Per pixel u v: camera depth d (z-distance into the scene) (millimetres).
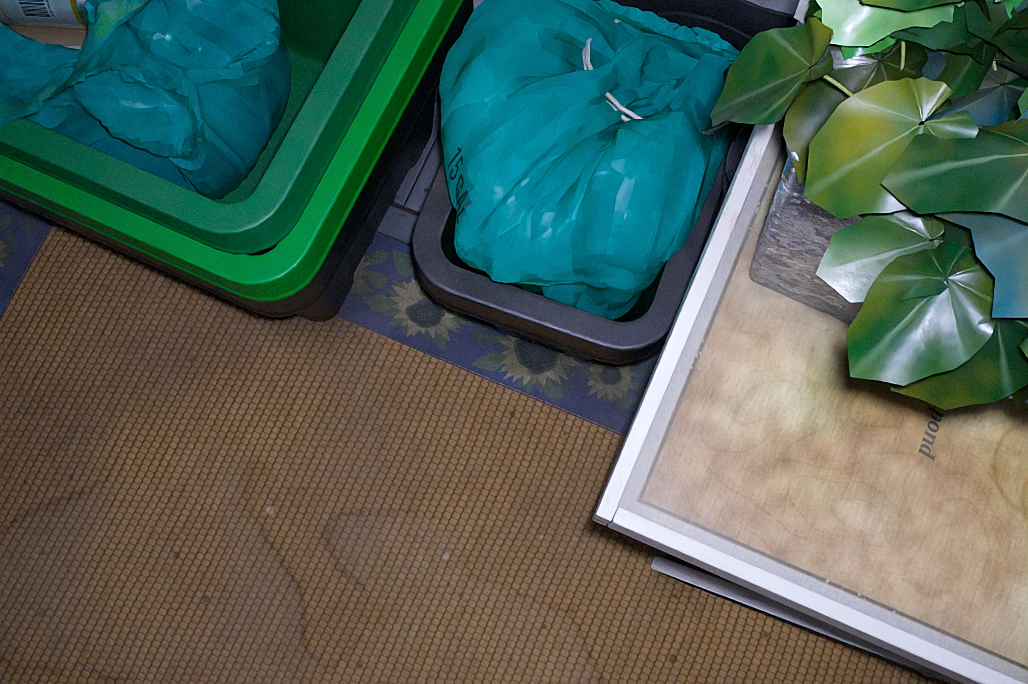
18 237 1217
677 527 669
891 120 381
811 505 670
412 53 884
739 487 674
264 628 1101
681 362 697
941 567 658
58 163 810
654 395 635
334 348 1173
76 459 1151
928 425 682
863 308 393
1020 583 655
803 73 430
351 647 1094
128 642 1102
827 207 403
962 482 672
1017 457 675
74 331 1187
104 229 869
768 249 627
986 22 417
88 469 1148
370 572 1112
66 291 1199
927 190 366
